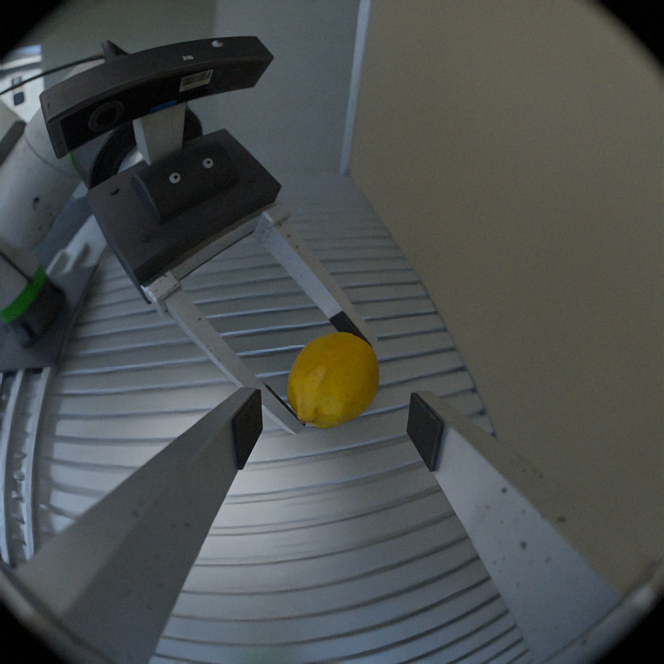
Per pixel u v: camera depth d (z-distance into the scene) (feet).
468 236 1.059
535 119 0.516
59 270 1.417
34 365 0.843
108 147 0.319
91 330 1.129
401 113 1.302
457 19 0.525
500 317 0.947
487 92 0.650
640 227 0.309
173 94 0.261
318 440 0.956
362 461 0.918
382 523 0.776
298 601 0.576
